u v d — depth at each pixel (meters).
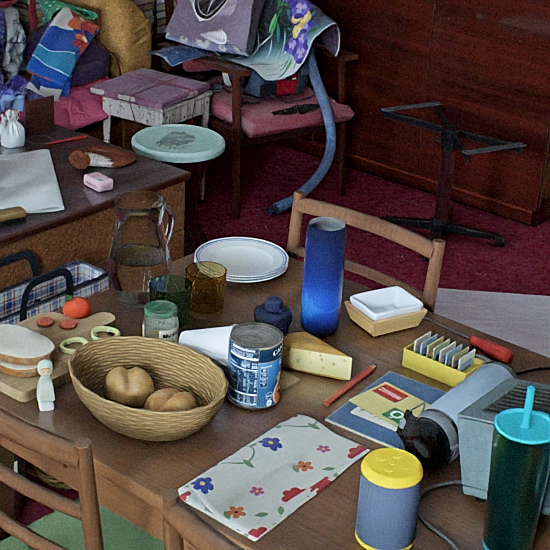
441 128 4.554
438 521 1.810
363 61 5.148
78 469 1.729
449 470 1.930
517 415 1.702
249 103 4.757
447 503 1.851
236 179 4.727
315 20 4.563
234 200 4.756
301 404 2.084
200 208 4.858
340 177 5.036
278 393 2.076
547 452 1.654
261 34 4.702
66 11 4.682
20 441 1.762
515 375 2.058
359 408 2.075
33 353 2.096
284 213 4.858
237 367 2.035
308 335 2.201
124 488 1.875
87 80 4.681
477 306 2.822
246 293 2.453
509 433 1.659
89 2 4.823
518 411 1.710
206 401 2.025
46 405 2.021
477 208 5.007
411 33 4.959
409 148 5.125
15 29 4.589
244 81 4.820
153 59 6.176
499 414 1.695
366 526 1.725
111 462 1.901
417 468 1.708
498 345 2.262
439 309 2.799
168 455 1.926
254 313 2.302
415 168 5.134
